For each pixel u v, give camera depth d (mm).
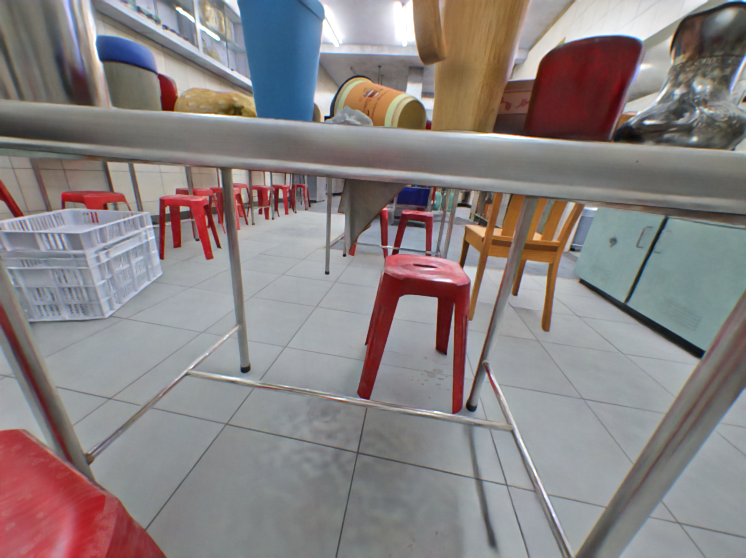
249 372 1007
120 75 262
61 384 884
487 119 232
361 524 598
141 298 1460
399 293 812
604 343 1423
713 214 271
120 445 716
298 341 1215
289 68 227
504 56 213
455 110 230
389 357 1162
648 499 303
